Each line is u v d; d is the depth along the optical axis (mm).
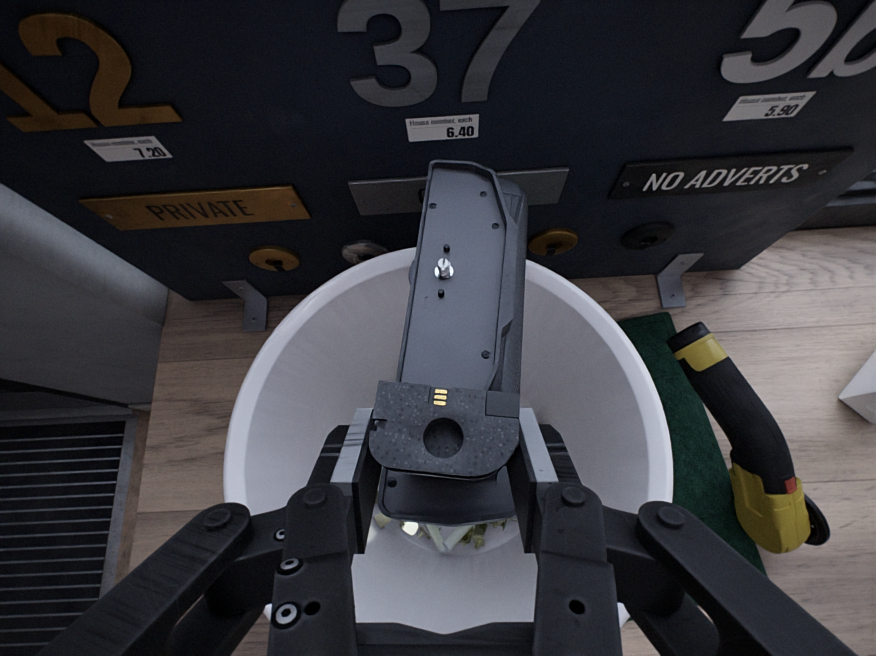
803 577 486
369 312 362
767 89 299
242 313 598
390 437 116
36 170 342
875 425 527
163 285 605
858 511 502
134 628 71
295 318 311
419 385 121
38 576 1115
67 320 564
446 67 271
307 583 73
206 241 454
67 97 280
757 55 273
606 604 69
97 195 374
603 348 303
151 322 584
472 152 345
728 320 569
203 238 448
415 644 70
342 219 426
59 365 765
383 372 480
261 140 322
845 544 493
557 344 363
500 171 366
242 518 93
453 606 357
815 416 532
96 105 283
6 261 413
